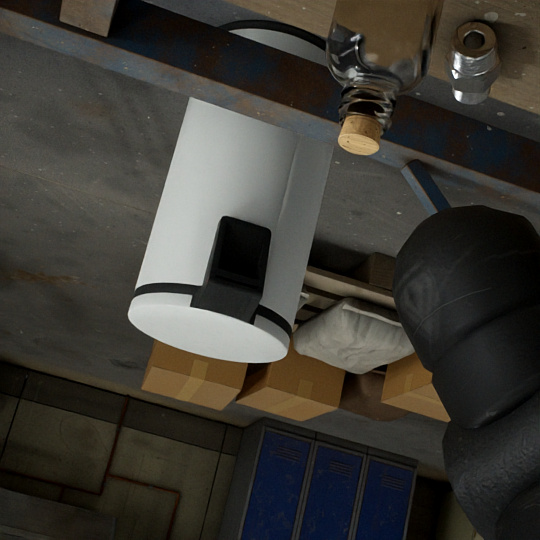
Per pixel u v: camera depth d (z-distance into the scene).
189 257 1.793
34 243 3.525
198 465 5.665
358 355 3.026
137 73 1.695
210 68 1.669
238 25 1.969
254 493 5.251
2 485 5.349
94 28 1.611
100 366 5.127
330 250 2.982
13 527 4.924
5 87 2.458
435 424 4.712
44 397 5.534
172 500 5.573
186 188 1.863
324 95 1.715
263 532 5.208
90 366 5.179
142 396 5.604
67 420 5.534
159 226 1.877
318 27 0.482
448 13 0.450
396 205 2.595
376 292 2.875
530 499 0.096
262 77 1.691
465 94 0.472
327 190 2.602
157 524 5.515
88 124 2.549
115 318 4.210
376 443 5.403
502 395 0.102
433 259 0.108
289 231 1.857
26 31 1.646
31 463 5.420
